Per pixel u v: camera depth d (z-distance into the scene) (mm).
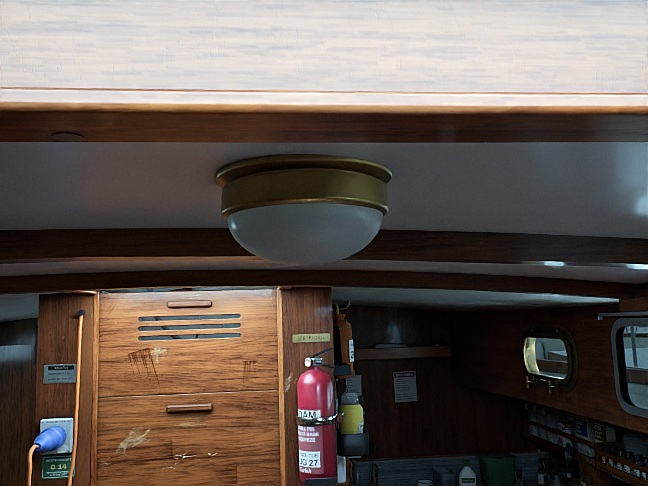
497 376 3071
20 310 2696
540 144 429
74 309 1930
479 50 174
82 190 558
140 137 169
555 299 2138
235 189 476
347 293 2414
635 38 180
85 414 1895
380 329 3632
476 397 3641
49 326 1916
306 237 465
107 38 164
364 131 169
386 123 163
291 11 170
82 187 546
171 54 165
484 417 3631
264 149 438
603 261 836
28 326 3429
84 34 163
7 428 3595
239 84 166
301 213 456
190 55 165
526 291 1443
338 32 171
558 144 428
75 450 1843
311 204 456
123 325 1951
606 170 498
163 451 1916
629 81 178
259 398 1966
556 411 3336
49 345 1909
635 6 181
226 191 489
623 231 794
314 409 1850
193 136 169
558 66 176
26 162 461
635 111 162
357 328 3618
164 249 777
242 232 483
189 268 1330
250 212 469
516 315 2876
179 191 571
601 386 2198
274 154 451
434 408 3607
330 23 171
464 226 780
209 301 1972
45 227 751
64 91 147
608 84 177
